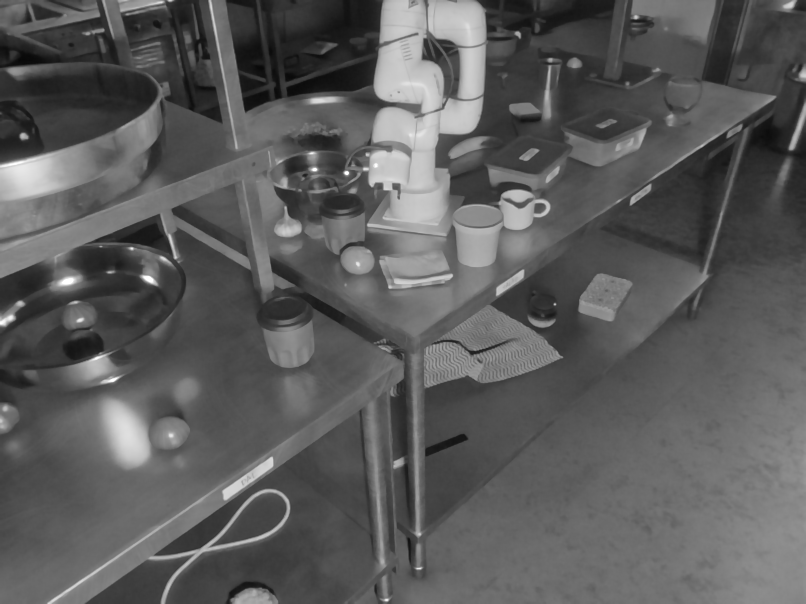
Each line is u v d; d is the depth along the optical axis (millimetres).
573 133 1797
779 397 2345
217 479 1074
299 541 1703
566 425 2272
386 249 1520
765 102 2133
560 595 1799
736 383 2405
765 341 2578
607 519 1979
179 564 1662
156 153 1091
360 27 5468
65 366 1131
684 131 1977
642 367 2485
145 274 1449
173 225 1534
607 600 1784
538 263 1500
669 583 1817
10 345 1330
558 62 2261
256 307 1429
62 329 1387
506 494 2059
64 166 867
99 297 1451
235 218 1651
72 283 1450
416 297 1374
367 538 1704
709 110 2096
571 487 2073
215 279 1516
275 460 1134
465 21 1324
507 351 2235
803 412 2287
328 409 1188
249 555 1676
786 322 2664
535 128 2026
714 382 2413
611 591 1804
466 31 1332
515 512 2008
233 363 1291
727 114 2067
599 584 1820
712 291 2838
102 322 1402
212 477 1077
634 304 2429
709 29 3642
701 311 2734
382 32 1293
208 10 1026
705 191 3521
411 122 1319
